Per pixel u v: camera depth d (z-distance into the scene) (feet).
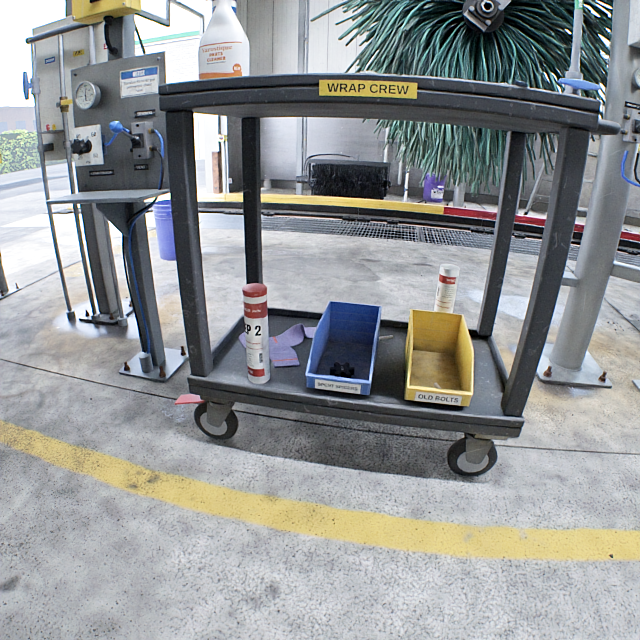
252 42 16.807
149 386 4.104
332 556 2.416
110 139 3.331
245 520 2.661
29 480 2.757
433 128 5.723
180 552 2.373
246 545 2.470
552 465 3.109
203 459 3.194
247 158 3.493
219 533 2.543
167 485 2.903
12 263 8.258
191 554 2.368
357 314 3.572
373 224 12.128
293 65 17.000
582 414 3.734
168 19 10.430
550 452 3.258
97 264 5.295
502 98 1.812
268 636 1.900
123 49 2.959
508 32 4.928
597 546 2.320
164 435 3.428
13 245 9.895
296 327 3.803
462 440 2.938
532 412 3.803
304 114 2.974
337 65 16.653
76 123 3.317
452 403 2.724
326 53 16.491
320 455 3.299
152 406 3.798
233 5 2.314
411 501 2.844
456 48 5.213
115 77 3.062
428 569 2.308
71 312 5.522
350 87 1.946
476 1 4.636
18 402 3.661
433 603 2.085
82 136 3.185
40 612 1.815
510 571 2.241
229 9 2.075
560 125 1.864
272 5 15.856
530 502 2.764
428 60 5.564
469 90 1.831
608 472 2.967
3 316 5.573
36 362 4.398
